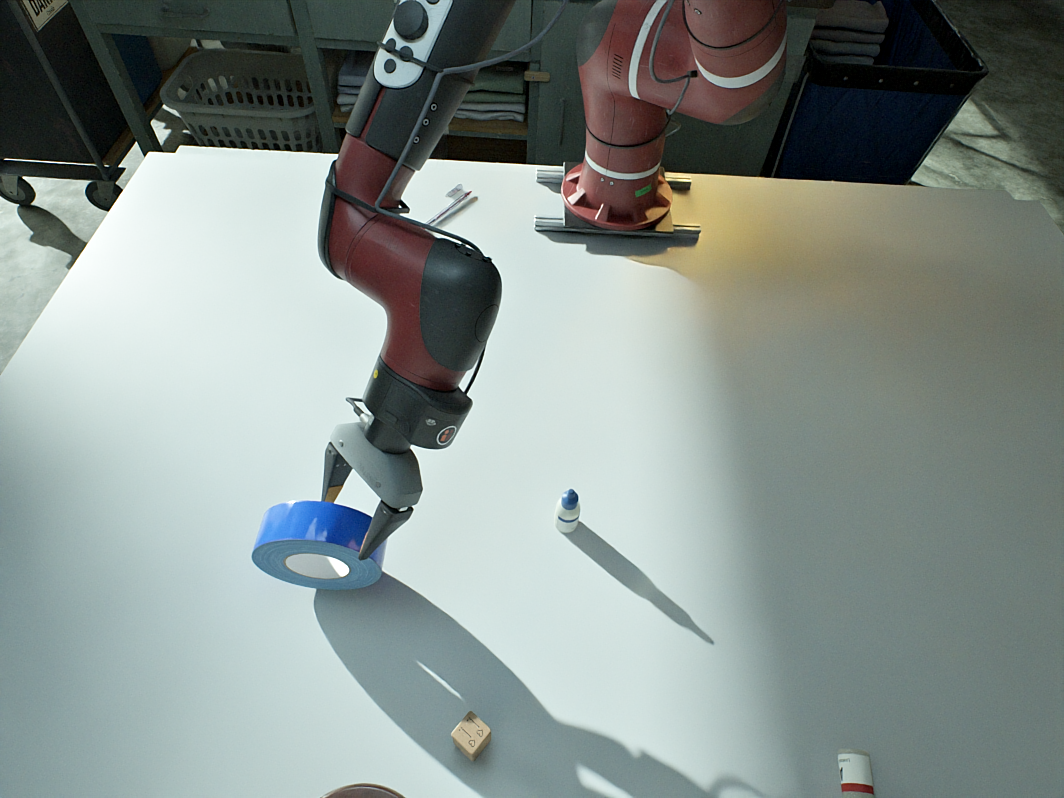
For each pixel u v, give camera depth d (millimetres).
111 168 2169
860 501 897
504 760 690
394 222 615
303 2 1702
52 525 824
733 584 818
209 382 970
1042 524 888
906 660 771
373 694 723
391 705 717
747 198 1301
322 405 954
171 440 907
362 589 793
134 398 946
